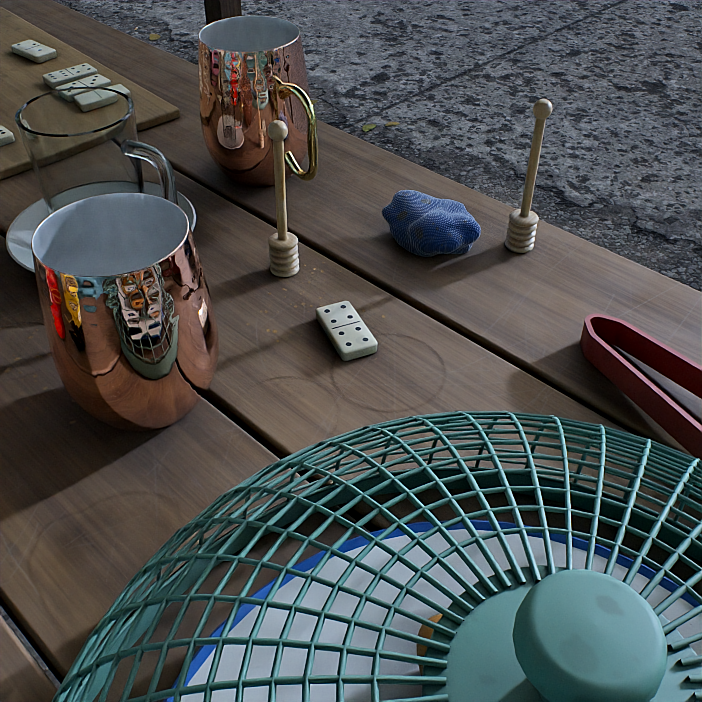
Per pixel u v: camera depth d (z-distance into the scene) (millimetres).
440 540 363
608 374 468
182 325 390
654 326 508
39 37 860
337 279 546
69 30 902
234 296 531
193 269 389
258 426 442
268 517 380
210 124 599
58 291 365
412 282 543
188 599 231
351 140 701
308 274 550
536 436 357
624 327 481
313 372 475
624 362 453
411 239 562
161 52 853
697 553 375
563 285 541
